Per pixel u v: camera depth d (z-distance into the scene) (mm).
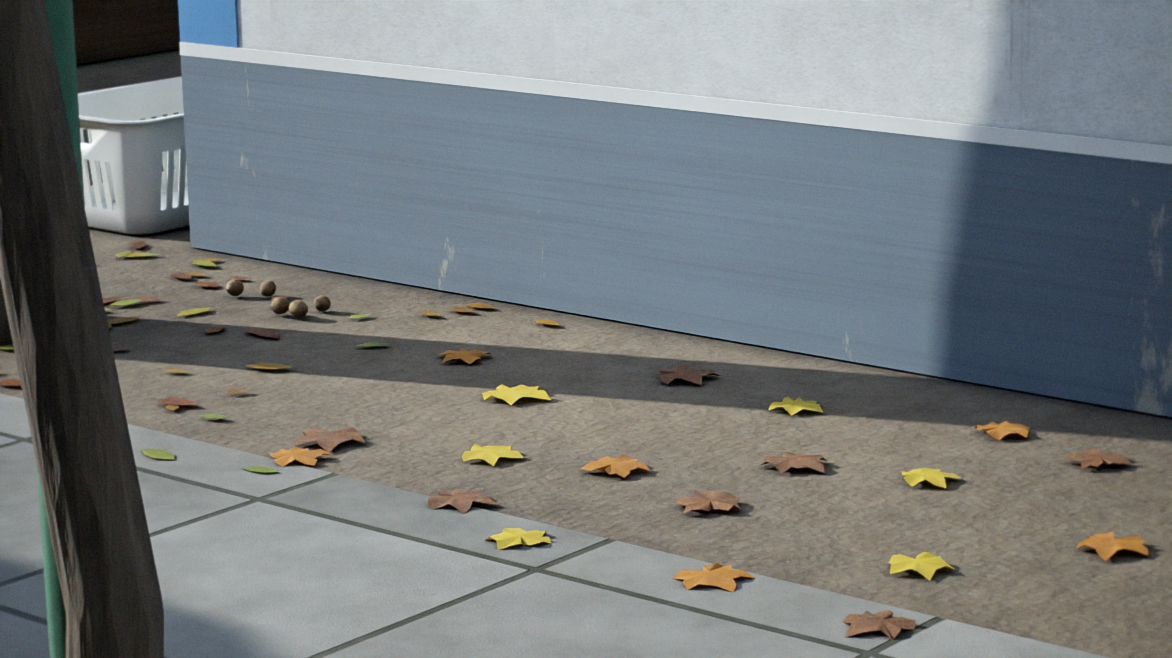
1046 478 3775
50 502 1759
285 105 5136
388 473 3858
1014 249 4170
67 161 1722
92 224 5573
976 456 3885
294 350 4565
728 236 4520
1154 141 3986
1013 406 4140
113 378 1756
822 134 4358
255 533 3587
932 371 4311
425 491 3770
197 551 3518
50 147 1707
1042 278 4148
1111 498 3679
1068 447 3920
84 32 7925
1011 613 3244
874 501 3687
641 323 4677
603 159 4661
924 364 4318
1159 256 4012
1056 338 4152
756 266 4495
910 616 3229
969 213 4209
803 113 4372
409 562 3460
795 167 4405
